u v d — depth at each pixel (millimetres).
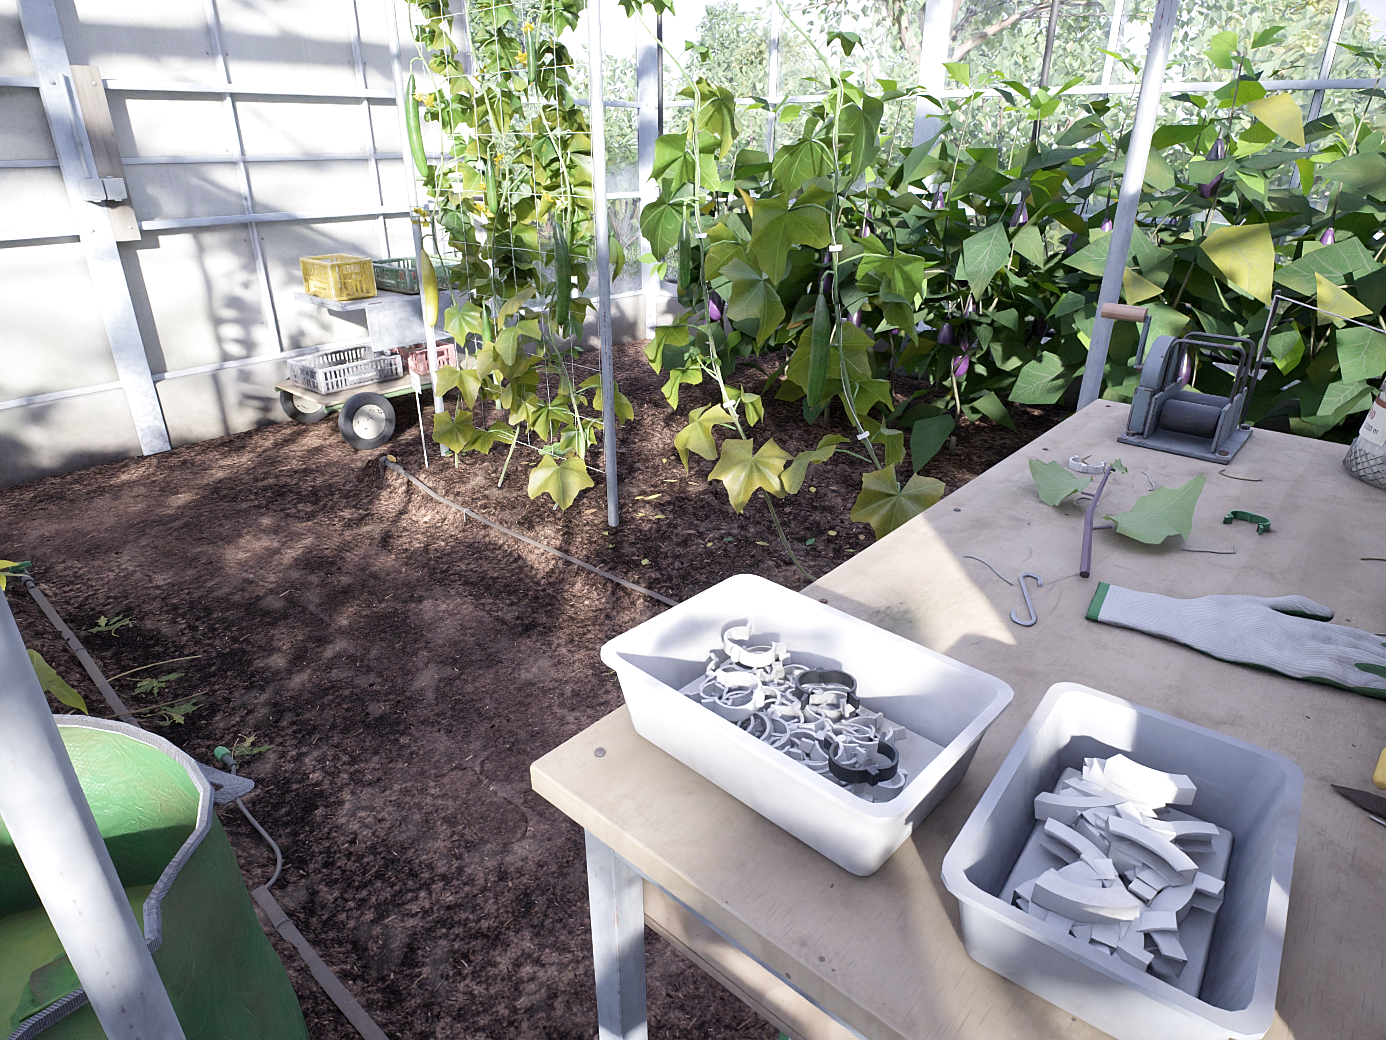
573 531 2714
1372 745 574
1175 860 425
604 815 517
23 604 2245
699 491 3014
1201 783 500
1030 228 2861
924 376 4474
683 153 2130
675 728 538
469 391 2967
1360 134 2772
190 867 706
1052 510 949
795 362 2053
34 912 885
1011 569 817
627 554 2561
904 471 3243
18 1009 701
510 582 2559
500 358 2639
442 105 2766
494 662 2164
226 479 3339
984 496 986
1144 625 705
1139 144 1415
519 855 1570
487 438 3067
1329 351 2374
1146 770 487
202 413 3745
